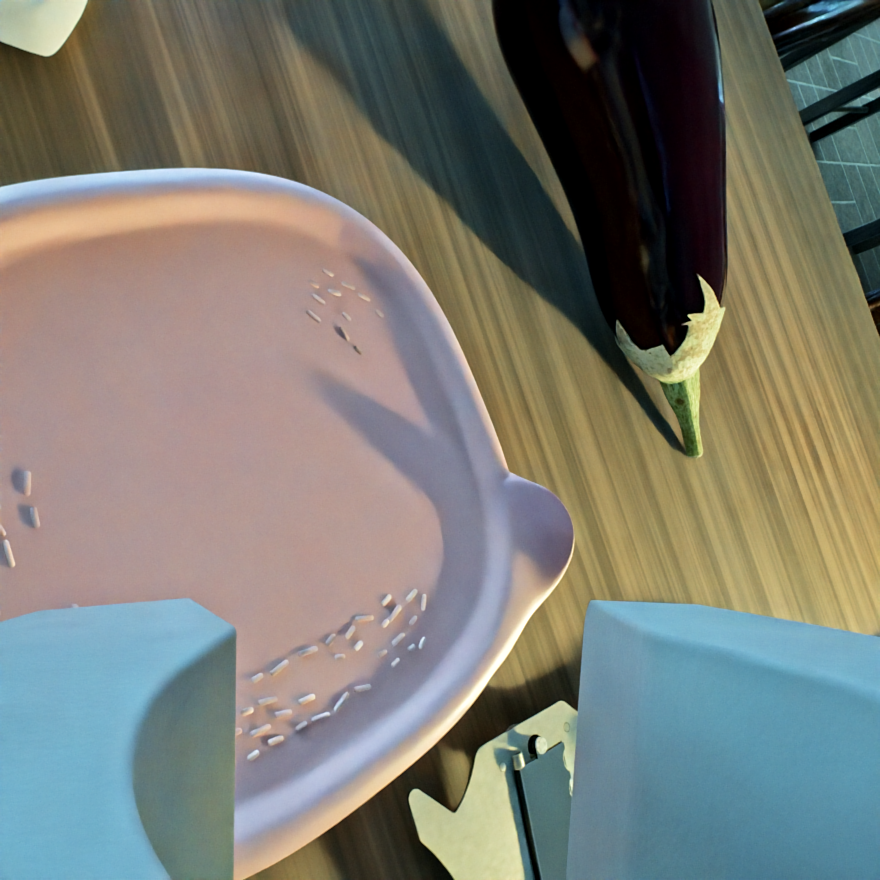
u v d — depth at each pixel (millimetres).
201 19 293
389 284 223
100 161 255
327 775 176
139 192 180
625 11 305
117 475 165
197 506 174
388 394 215
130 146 262
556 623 332
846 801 53
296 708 177
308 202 209
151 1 281
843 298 601
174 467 173
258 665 174
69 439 161
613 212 353
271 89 305
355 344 212
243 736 168
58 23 229
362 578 196
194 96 283
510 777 286
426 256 336
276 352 196
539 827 287
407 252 330
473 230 358
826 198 628
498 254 365
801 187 602
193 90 283
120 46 269
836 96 2411
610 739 82
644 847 71
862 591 508
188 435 177
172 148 272
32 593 150
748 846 61
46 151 244
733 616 83
